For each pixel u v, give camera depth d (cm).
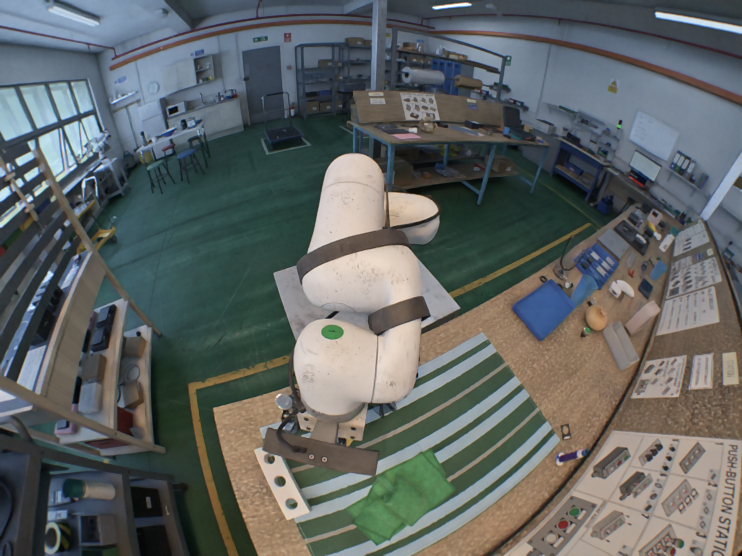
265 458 38.3
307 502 33.4
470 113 238.3
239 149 405.2
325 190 29.5
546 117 369.8
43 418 32.9
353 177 28.4
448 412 47.5
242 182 298.7
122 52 255.9
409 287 24.3
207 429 102.8
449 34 470.0
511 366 54.3
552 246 218.5
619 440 30.0
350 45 469.1
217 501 75.5
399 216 37.0
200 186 301.3
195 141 473.6
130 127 384.3
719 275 38.1
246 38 388.7
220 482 83.3
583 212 284.1
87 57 198.2
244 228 226.2
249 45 405.1
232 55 404.8
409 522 29.3
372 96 196.3
